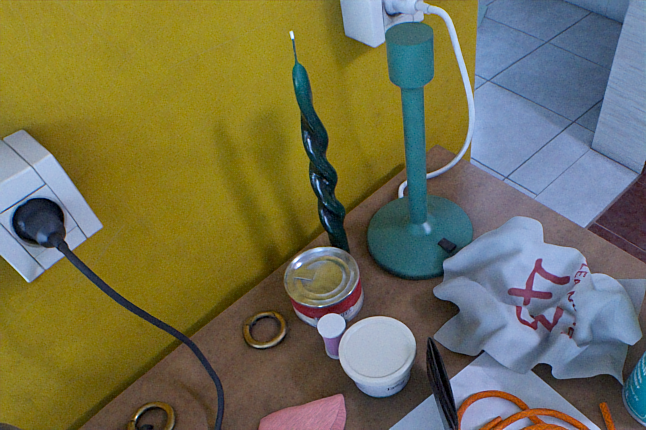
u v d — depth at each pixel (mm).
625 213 1669
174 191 535
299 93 461
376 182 768
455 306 612
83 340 561
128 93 435
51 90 394
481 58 2088
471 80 781
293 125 596
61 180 395
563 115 1899
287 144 607
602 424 537
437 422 547
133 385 588
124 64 419
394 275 635
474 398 549
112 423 568
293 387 576
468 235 640
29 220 388
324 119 624
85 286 523
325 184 555
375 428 548
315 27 530
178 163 518
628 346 576
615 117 1658
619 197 1703
